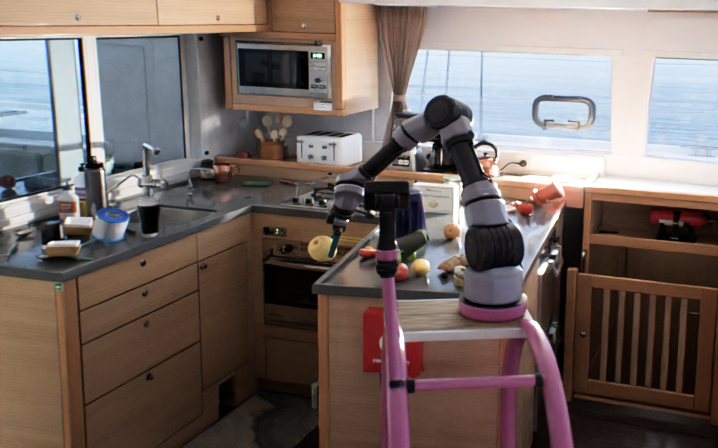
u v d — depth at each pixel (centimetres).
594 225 408.4
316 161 444.3
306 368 383.0
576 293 382.4
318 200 388.6
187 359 343.7
